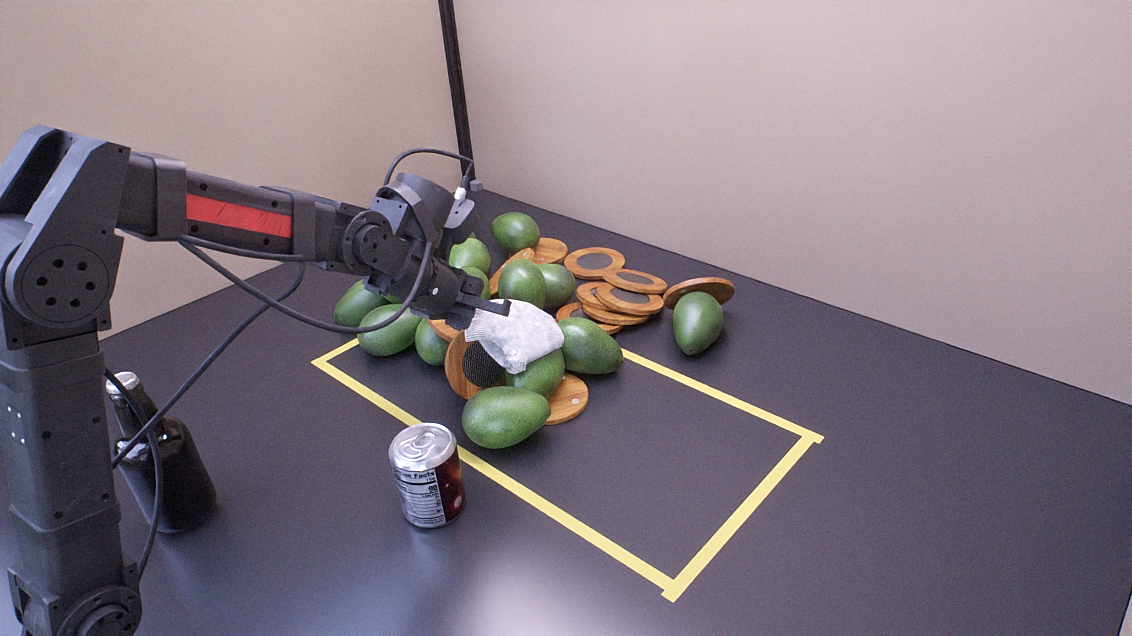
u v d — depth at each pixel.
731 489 0.771
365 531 0.746
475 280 0.809
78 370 0.468
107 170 0.438
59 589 0.497
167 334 1.087
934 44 0.823
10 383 0.448
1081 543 0.690
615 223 1.292
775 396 0.897
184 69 1.043
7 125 0.912
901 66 0.857
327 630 0.651
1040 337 0.886
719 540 0.714
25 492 0.480
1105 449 0.793
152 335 1.087
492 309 0.783
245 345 1.051
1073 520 0.713
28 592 0.507
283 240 0.578
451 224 0.776
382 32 1.258
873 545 0.700
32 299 0.421
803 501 0.752
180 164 0.491
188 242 0.497
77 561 0.502
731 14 0.972
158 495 0.597
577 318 0.934
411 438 0.727
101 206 0.440
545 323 0.875
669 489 0.775
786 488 0.768
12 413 0.462
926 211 0.913
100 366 0.480
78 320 0.446
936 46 0.823
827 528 0.721
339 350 1.028
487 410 0.805
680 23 1.029
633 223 1.262
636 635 0.632
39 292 0.424
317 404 0.927
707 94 1.051
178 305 1.152
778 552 0.699
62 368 0.459
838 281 1.041
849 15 0.871
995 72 0.795
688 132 1.102
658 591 0.669
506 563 0.704
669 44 1.057
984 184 0.853
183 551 0.735
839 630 0.627
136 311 1.107
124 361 1.031
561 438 0.851
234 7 1.066
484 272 1.143
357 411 0.911
